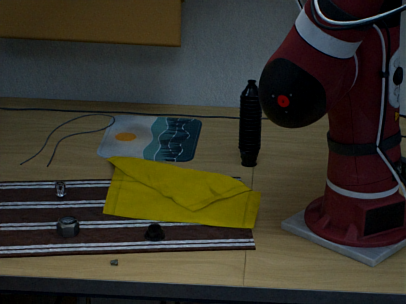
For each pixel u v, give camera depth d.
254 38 2.570
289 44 1.767
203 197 2.203
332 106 1.872
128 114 2.575
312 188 2.276
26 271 1.949
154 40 2.354
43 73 2.625
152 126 2.513
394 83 1.968
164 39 2.352
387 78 1.938
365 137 1.989
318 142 2.477
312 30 1.728
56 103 2.616
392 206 2.051
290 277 1.965
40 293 2.007
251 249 2.045
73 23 2.340
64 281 1.939
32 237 2.047
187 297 1.947
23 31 2.351
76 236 2.056
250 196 2.223
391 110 1.982
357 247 2.036
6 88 2.646
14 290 2.006
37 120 2.525
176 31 2.344
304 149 2.442
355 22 1.574
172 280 1.941
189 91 2.636
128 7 2.321
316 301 1.944
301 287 1.937
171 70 2.613
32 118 2.534
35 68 2.620
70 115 2.557
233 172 2.328
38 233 2.061
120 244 2.036
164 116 2.573
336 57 1.752
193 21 2.555
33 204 2.160
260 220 2.147
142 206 2.165
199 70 2.611
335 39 1.723
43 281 1.940
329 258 2.029
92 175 2.290
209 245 2.046
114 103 2.630
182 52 2.591
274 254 2.034
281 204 2.209
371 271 1.994
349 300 1.941
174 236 2.070
